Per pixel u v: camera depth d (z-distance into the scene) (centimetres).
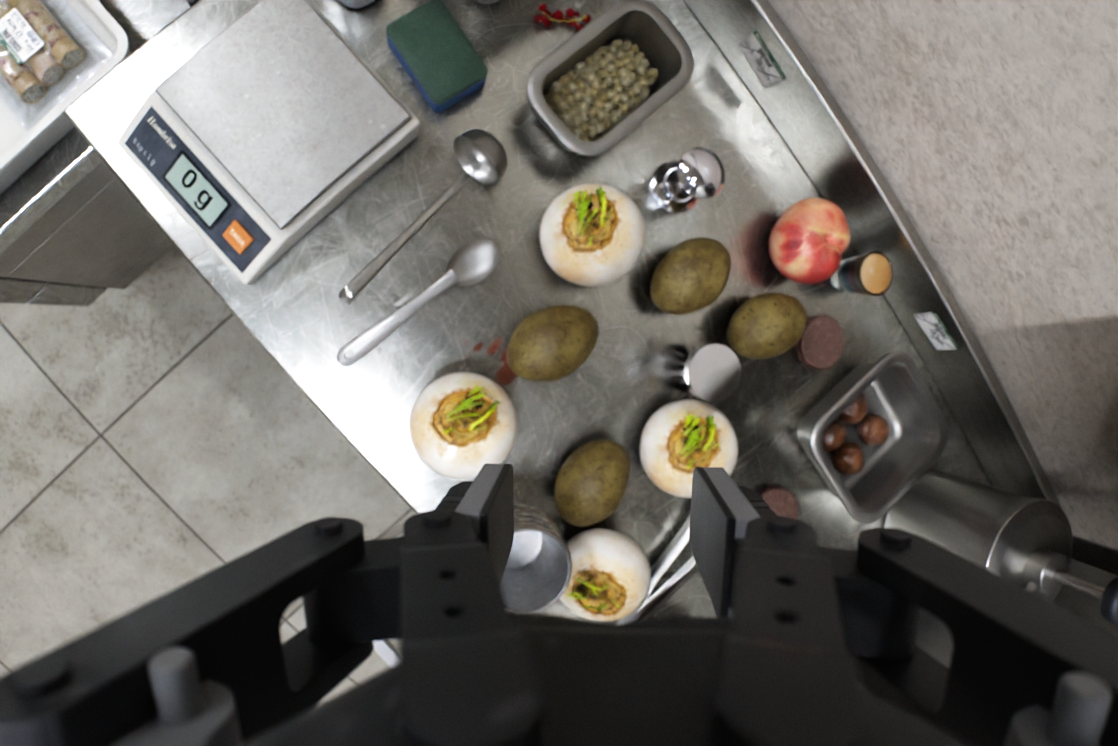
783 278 66.5
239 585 7.5
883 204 59.3
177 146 48.4
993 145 46.2
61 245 76.2
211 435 133.3
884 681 8.3
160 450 130.9
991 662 6.5
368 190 56.1
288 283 55.2
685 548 66.7
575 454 59.2
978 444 73.4
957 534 61.4
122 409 128.2
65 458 125.9
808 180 66.3
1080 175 41.4
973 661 6.7
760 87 61.9
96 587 129.5
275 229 50.5
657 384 64.2
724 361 56.4
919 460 66.1
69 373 124.8
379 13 54.7
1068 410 58.8
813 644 5.5
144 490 130.7
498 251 58.0
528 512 52.3
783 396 67.8
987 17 39.1
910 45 46.2
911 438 69.6
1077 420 58.6
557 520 63.1
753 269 65.6
